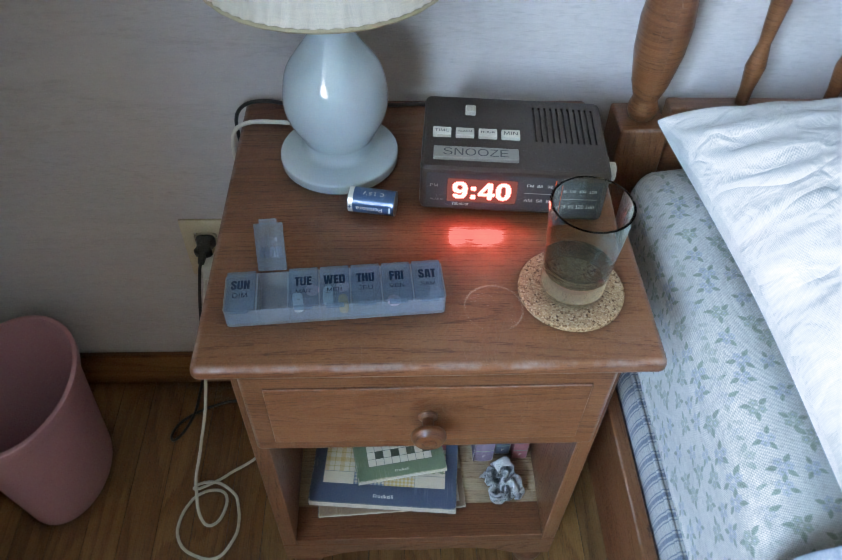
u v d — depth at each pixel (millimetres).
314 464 1050
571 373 636
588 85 897
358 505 1014
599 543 1147
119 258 1100
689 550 699
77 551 1120
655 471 828
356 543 1007
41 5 792
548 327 651
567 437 756
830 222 610
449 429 730
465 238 725
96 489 1164
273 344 633
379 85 713
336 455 1060
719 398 657
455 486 1031
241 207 749
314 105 695
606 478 930
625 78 891
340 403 687
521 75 883
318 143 733
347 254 707
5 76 857
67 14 802
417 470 1036
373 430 726
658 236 801
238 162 798
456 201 736
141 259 1103
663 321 765
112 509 1168
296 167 769
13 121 906
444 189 725
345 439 738
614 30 841
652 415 801
